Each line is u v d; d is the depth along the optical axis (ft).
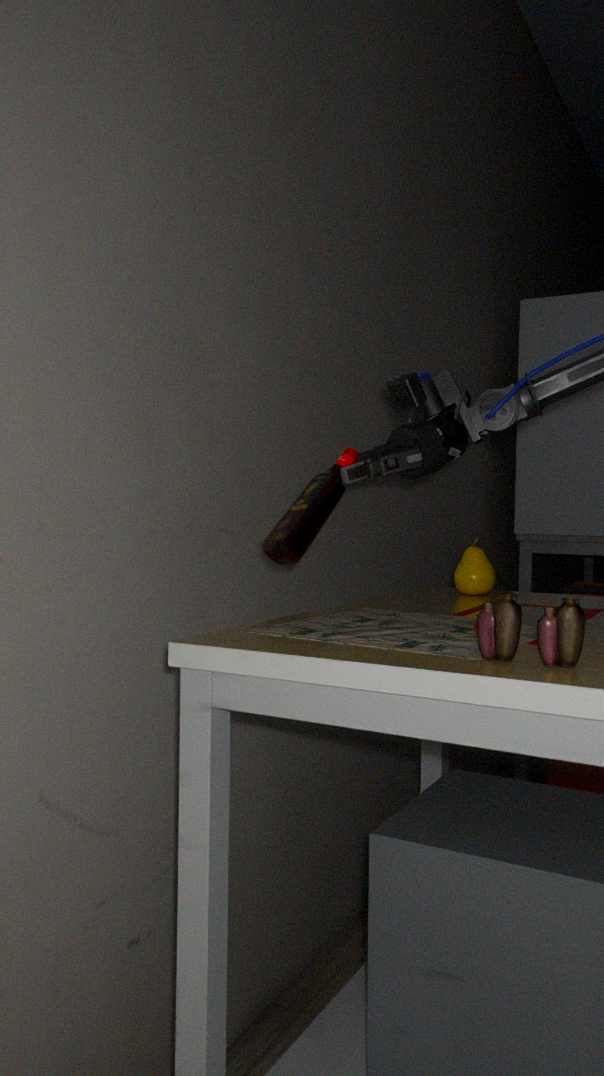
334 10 5.874
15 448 3.474
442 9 7.749
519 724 2.652
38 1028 3.698
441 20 7.736
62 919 3.800
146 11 4.133
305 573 5.738
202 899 3.238
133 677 4.175
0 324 3.391
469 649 3.144
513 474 10.524
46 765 3.681
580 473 9.227
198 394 4.587
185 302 4.462
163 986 4.474
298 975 5.807
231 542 4.917
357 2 6.189
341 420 6.163
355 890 6.622
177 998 3.304
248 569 5.090
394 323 6.992
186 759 3.259
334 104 5.916
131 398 4.101
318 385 5.827
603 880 3.190
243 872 5.144
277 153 5.253
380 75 6.588
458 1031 3.436
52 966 3.757
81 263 3.781
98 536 3.923
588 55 11.027
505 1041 3.347
